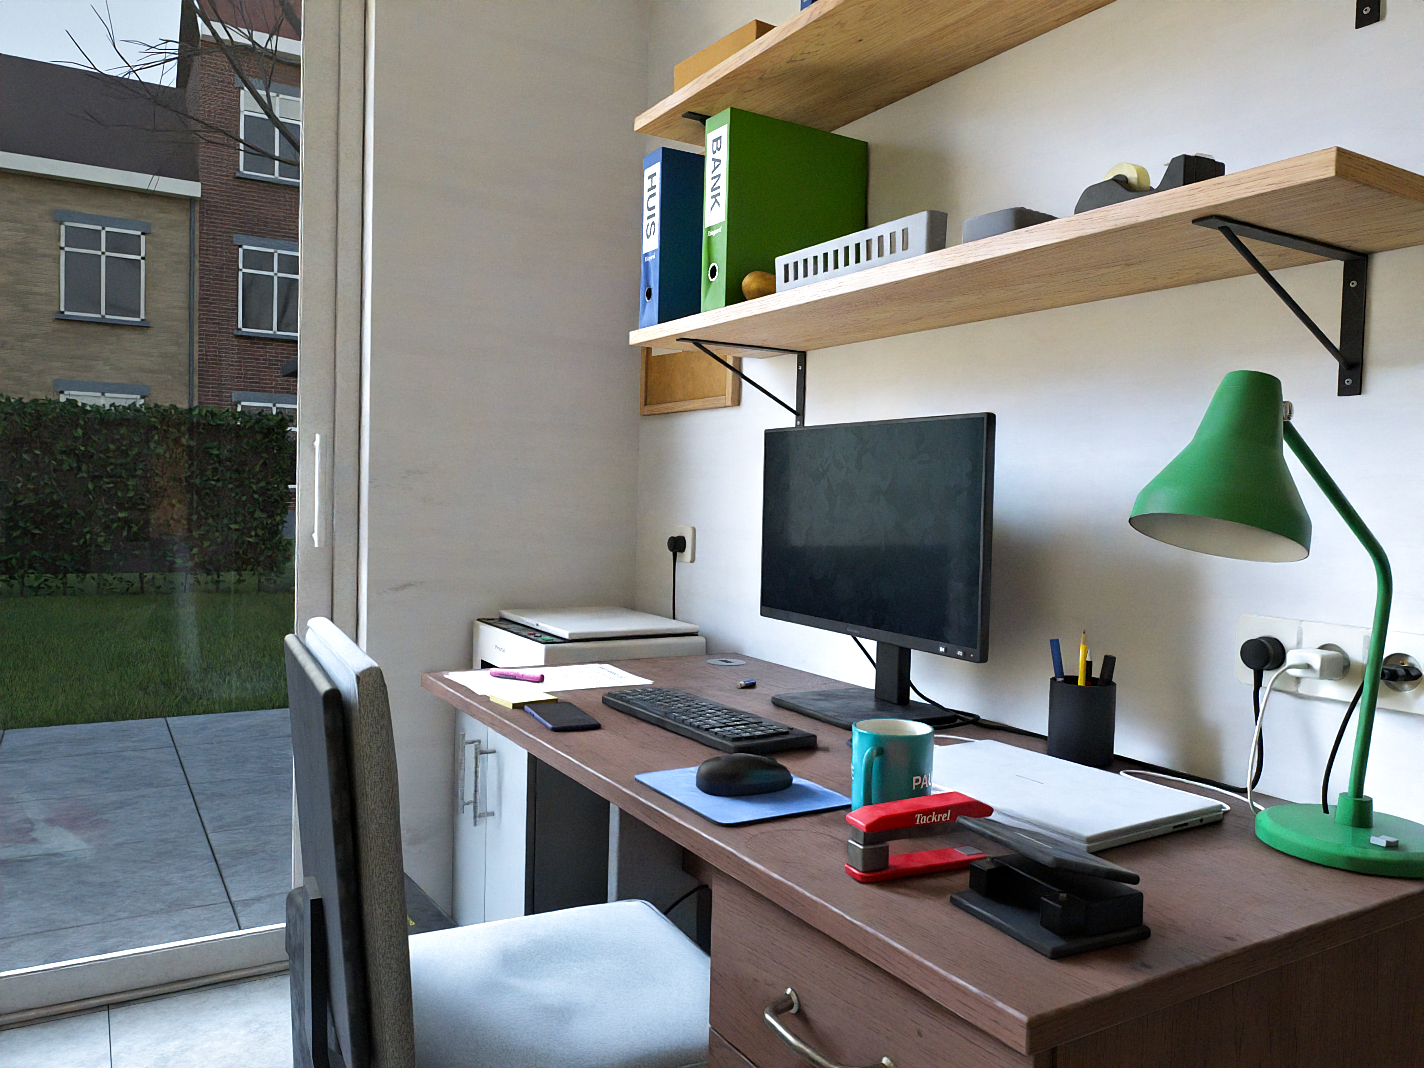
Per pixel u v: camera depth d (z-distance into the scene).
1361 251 1.118
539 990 1.277
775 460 1.779
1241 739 1.252
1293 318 1.200
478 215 2.371
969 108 1.639
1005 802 1.077
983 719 1.574
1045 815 1.036
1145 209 1.021
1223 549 0.946
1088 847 0.976
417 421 2.322
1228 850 1.003
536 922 1.452
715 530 2.289
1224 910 0.854
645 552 2.572
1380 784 1.119
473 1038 1.146
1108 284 1.320
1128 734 1.387
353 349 2.322
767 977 0.952
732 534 2.230
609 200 2.533
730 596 2.236
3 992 2.053
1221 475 0.842
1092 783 1.159
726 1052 1.011
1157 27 1.353
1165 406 1.342
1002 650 1.577
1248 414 0.870
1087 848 0.976
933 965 0.740
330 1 2.276
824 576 1.654
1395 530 1.107
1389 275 1.113
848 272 1.450
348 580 2.339
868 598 1.556
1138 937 0.788
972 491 1.364
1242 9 1.254
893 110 1.792
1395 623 1.106
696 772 1.218
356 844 1.010
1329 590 1.165
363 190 2.320
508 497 2.437
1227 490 0.830
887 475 1.516
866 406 1.851
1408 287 1.097
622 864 1.979
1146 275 1.262
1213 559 1.284
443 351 2.344
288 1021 2.090
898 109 1.781
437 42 2.306
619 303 2.559
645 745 1.358
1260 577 1.233
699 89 1.758
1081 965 0.745
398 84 2.268
